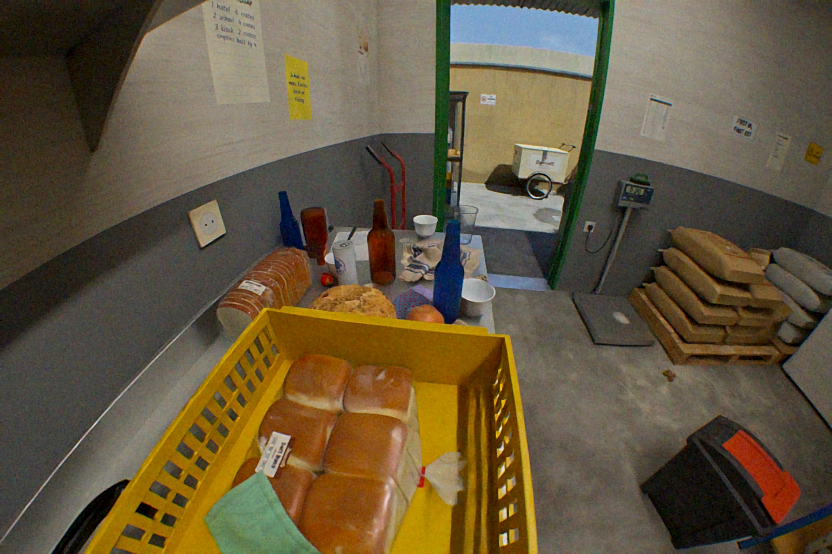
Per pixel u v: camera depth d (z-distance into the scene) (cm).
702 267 124.8
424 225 92.4
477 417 38.5
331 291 56.0
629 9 96.6
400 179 192.0
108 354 31.2
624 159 148.2
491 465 32.0
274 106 66.6
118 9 14.5
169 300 43.7
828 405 65.5
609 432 108.9
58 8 9.8
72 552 12.7
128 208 33.4
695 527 53.2
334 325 40.7
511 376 30.5
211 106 46.0
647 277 189.5
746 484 40.3
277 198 76.4
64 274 24.2
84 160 24.7
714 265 113.4
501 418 32.6
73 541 13.3
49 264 22.0
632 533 68.4
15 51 10.8
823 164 86.8
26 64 13.2
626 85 122.8
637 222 168.5
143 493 18.0
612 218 172.4
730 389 111.3
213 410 30.4
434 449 34.5
